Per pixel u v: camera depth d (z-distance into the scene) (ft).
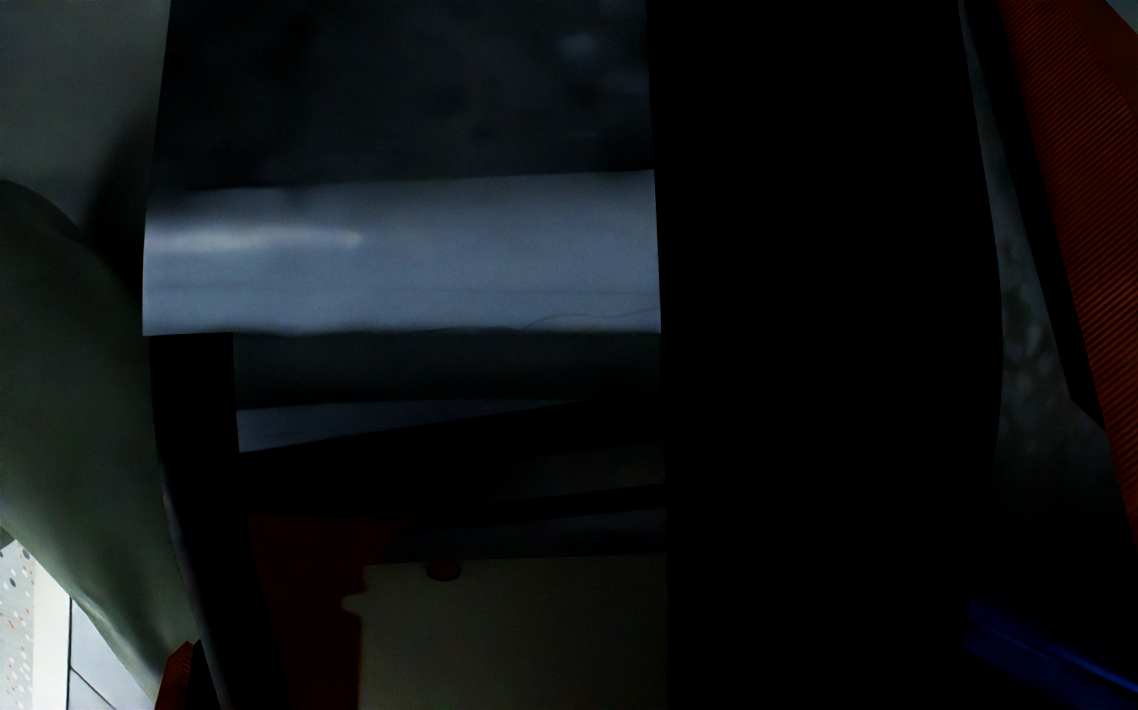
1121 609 0.980
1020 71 0.335
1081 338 0.297
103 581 1.221
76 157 1.348
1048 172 0.315
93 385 1.241
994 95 0.343
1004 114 0.338
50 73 1.327
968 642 0.962
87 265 1.288
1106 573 0.977
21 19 1.322
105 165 1.332
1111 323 0.286
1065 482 0.970
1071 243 0.302
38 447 1.246
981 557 0.983
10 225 1.295
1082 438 0.953
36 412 1.246
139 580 1.208
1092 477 0.959
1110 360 0.282
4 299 1.270
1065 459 0.964
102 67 1.291
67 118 1.336
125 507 1.216
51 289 1.277
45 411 1.244
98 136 1.323
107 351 1.255
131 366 1.253
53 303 1.271
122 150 1.314
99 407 1.236
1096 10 0.360
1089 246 0.298
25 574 8.421
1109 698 0.927
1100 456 0.948
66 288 1.279
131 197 1.329
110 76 1.289
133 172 1.316
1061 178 0.312
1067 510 0.976
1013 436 0.977
